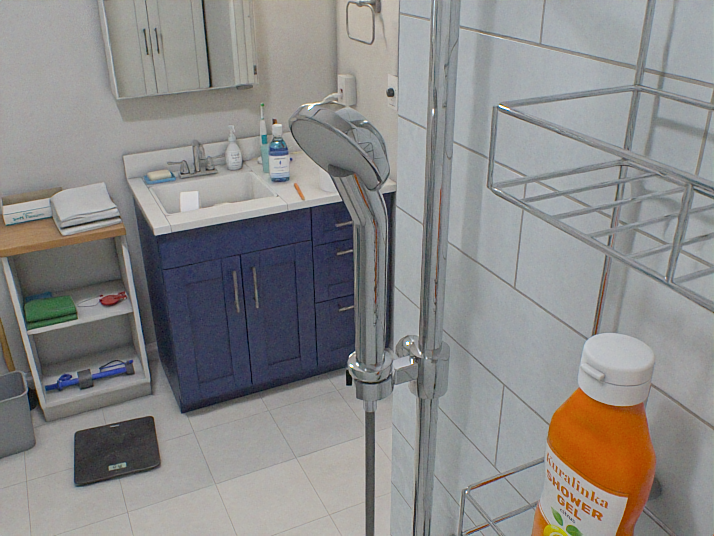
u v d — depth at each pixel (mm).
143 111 2684
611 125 453
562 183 508
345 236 2688
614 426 387
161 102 2700
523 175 547
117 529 2262
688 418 444
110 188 2750
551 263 538
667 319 443
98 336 2949
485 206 604
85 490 2418
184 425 2727
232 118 2850
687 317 428
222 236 2462
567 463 416
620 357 381
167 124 2745
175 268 2434
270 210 2474
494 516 701
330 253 2691
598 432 394
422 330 628
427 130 548
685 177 262
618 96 443
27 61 2439
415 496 720
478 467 711
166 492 2409
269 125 2932
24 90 2472
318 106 475
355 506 2345
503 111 355
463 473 743
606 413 387
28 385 2926
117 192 2769
